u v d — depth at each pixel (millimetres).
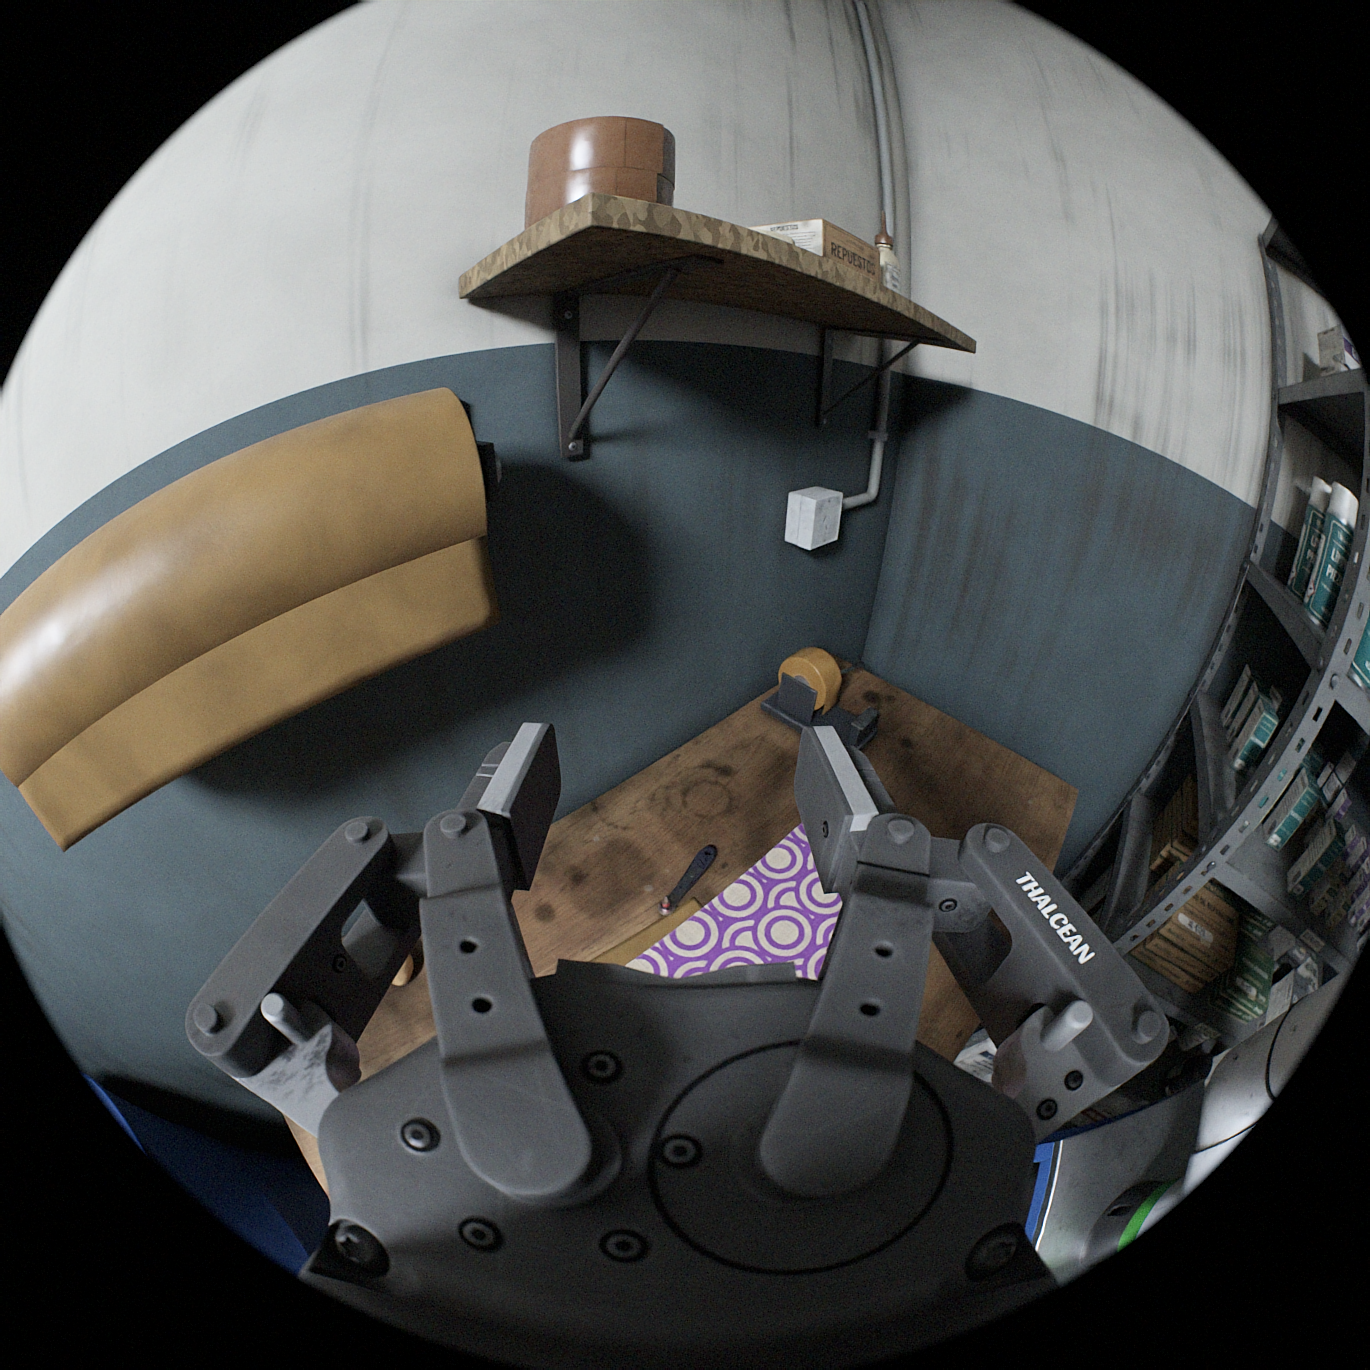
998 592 828
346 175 142
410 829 466
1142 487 513
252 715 188
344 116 93
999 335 597
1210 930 285
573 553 481
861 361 663
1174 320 308
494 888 57
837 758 100
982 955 66
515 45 115
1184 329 300
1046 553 718
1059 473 636
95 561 91
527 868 89
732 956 468
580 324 362
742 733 781
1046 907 53
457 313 285
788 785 688
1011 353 599
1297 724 161
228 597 155
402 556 225
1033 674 821
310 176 120
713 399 509
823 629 941
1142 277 310
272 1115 350
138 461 144
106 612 98
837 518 711
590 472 450
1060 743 808
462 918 51
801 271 249
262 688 190
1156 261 264
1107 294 388
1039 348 552
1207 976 256
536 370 360
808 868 566
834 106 335
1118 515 573
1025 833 574
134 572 110
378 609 229
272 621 183
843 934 51
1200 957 276
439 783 475
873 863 69
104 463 116
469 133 178
